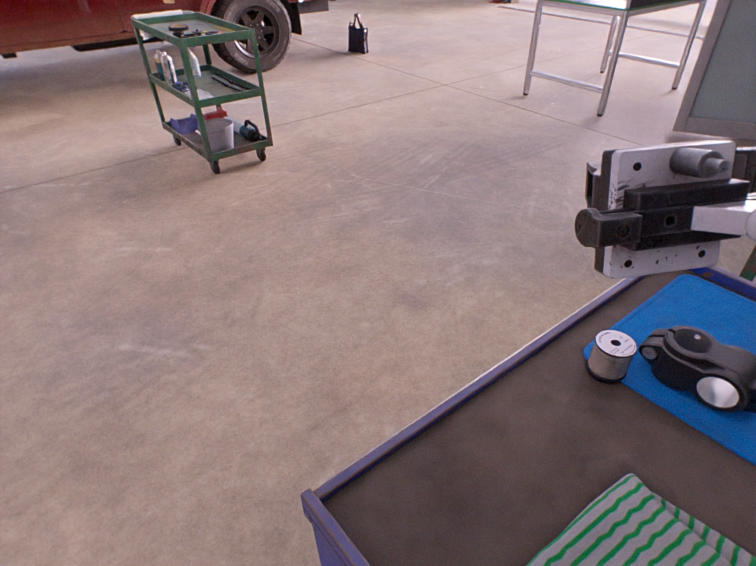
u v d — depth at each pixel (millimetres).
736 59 3346
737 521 470
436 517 472
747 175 239
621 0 3824
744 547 451
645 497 468
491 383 604
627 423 559
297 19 5030
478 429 552
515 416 566
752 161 236
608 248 176
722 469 513
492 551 447
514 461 520
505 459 522
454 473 509
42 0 3704
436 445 535
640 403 582
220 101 2858
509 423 559
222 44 4652
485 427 554
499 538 457
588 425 557
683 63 4461
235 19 4629
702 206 163
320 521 451
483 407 576
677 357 569
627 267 178
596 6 3673
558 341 664
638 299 736
